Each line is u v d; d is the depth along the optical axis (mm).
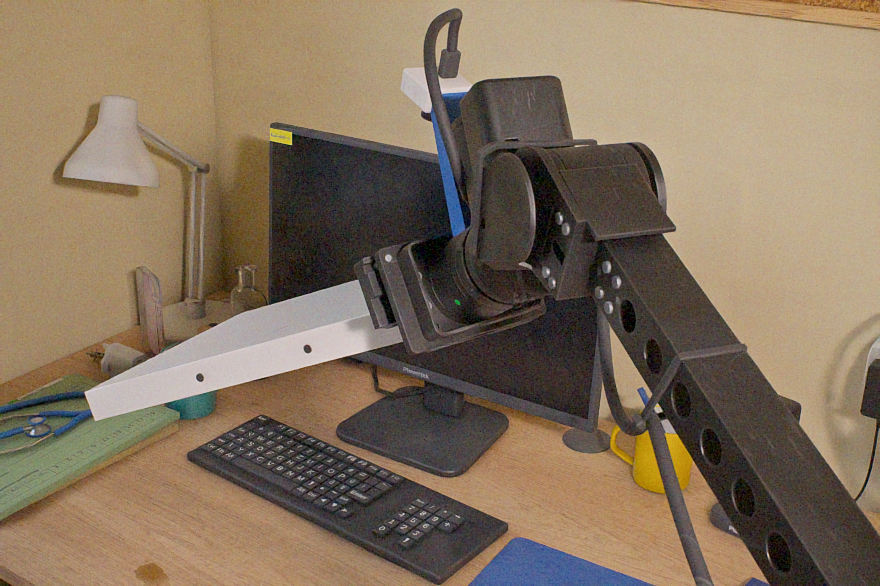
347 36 1813
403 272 721
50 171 1789
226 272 2162
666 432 1566
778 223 1487
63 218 1831
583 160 570
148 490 1507
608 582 1340
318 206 1617
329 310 899
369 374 1825
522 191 560
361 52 1806
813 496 437
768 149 1464
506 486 1532
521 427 1678
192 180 1914
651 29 1507
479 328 738
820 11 1357
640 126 1560
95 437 1591
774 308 1527
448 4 1682
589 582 1339
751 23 1427
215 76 2016
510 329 1495
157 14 1887
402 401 1720
